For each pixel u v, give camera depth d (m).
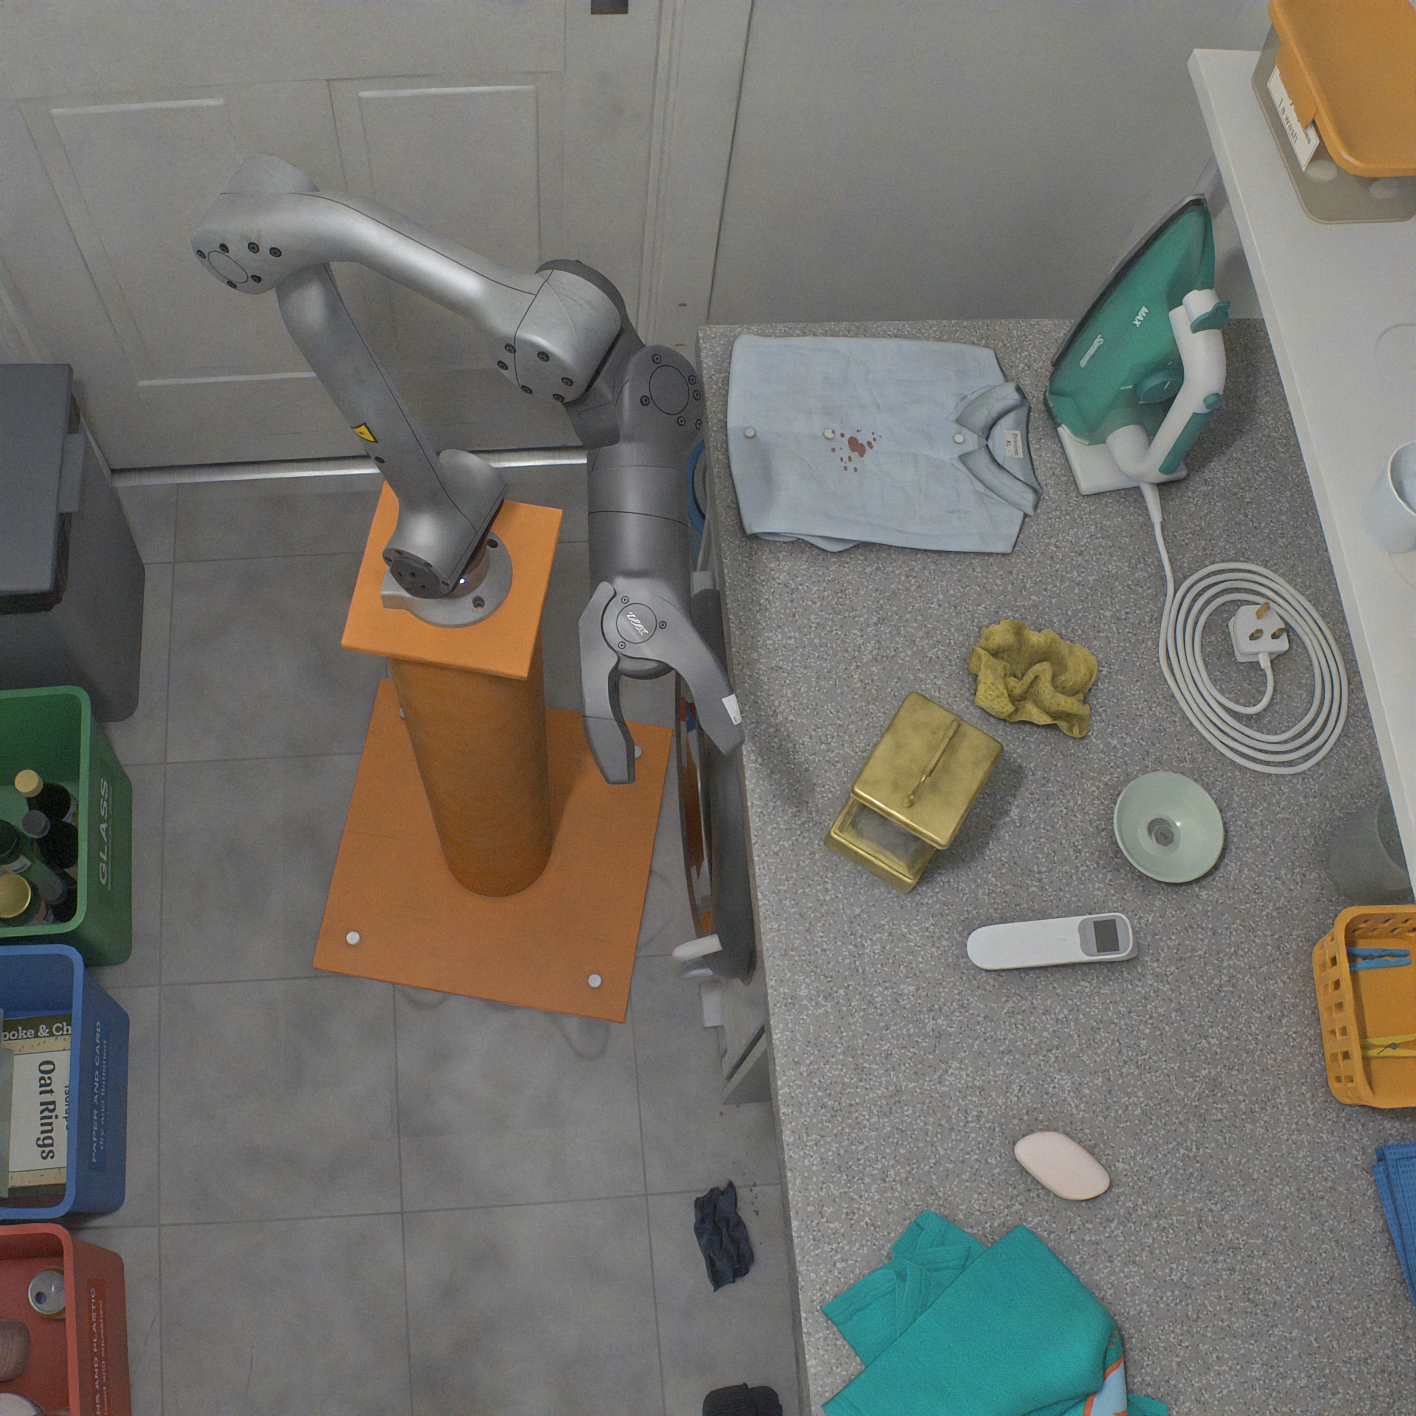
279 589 2.339
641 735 2.288
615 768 0.967
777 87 1.671
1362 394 1.047
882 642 1.386
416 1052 2.101
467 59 1.661
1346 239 1.099
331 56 1.632
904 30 1.604
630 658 0.972
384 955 2.134
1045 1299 1.163
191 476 2.394
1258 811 1.356
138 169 1.764
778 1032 1.249
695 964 1.788
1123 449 1.442
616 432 0.987
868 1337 1.160
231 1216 1.996
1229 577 1.437
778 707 1.354
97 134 1.700
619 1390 1.959
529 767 1.744
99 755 2.003
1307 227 1.100
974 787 1.179
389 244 0.939
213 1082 2.060
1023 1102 1.243
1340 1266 1.212
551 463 2.459
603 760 0.966
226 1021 2.093
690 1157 2.080
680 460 0.990
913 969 1.277
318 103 1.698
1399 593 0.989
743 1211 2.059
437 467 1.229
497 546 1.399
